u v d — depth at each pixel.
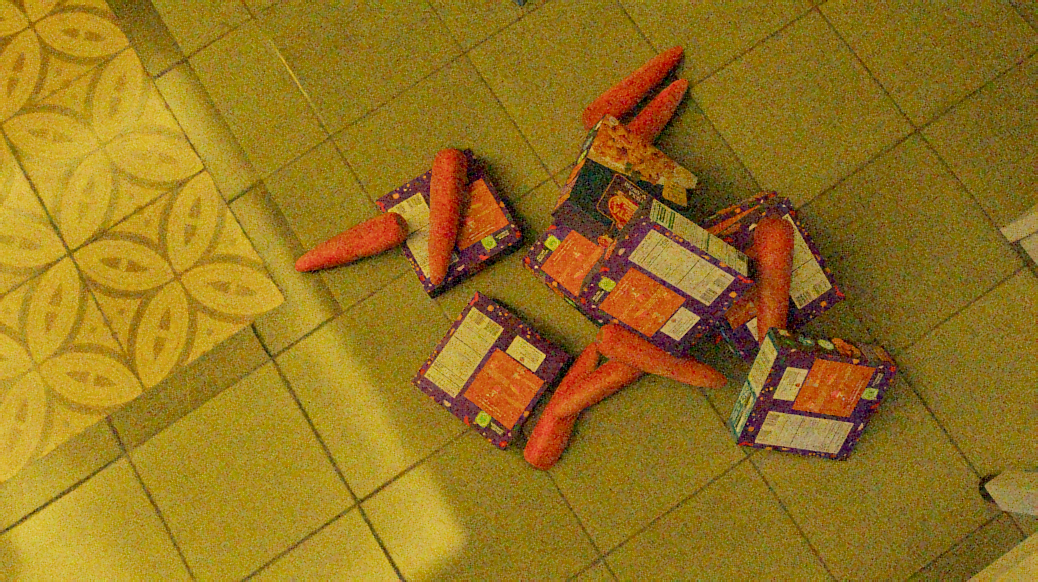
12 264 0.942
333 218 0.934
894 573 0.832
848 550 0.839
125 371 0.911
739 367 0.880
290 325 0.912
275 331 0.912
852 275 0.893
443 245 0.854
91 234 0.944
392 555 0.859
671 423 0.872
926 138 0.919
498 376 0.853
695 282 0.749
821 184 0.914
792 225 0.773
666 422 0.872
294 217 0.936
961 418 0.858
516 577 0.849
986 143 0.914
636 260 0.751
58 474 0.893
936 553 0.834
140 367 0.911
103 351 0.917
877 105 0.929
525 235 0.919
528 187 0.930
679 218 0.743
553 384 0.886
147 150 0.961
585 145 0.831
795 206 0.911
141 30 0.992
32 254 0.943
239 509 0.876
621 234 0.760
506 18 0.972
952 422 0.858
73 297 0.931
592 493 0.862
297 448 0.886
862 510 0.845
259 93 0.968
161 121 0.968
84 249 0.941
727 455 0.862
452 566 0.854
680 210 0.830
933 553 0.834
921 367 0.870
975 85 0.928
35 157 0.966
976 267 0.888
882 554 0.836
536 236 0.918
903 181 0.910
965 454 0.851
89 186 0.956
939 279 0.887
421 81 0.961
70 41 0.994
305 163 0.949
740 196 0.916
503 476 0.869
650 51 0.955
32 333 0.925
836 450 0.820
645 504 0.857
